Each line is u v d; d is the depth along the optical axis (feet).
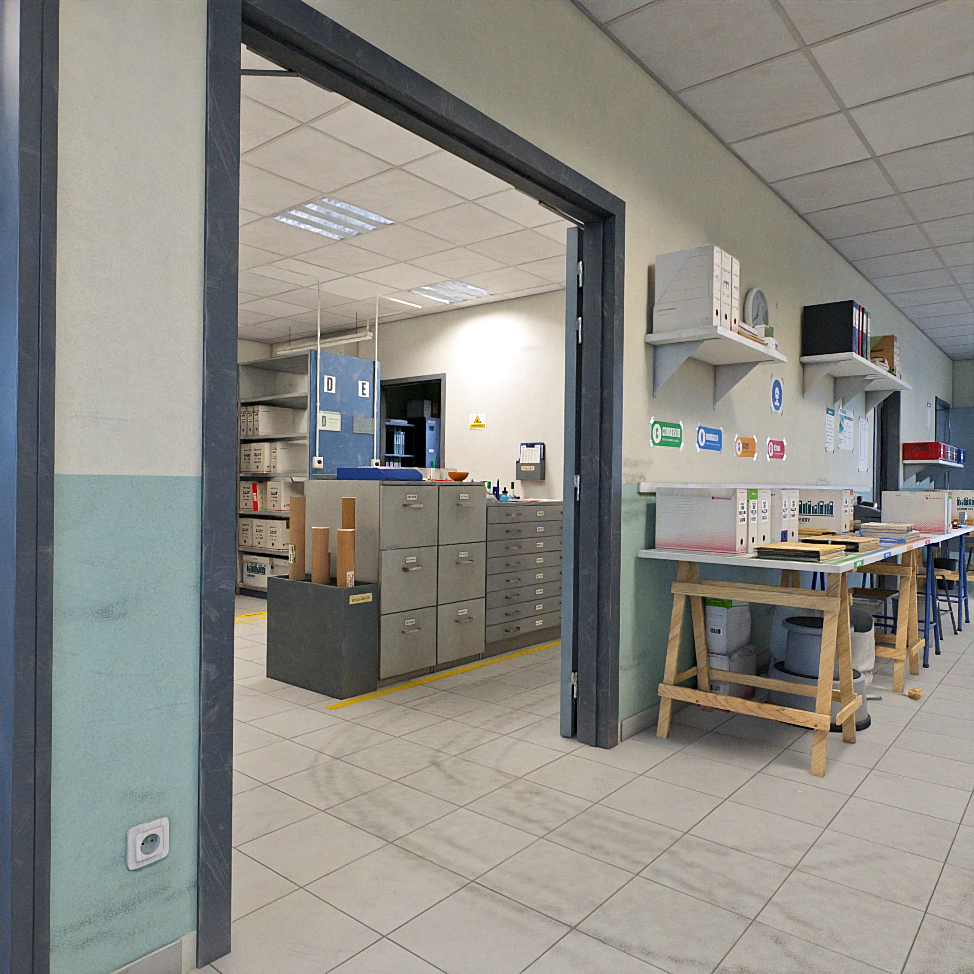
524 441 21.702
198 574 4.977
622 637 9.516
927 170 12.759
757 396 13.247
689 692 9.553
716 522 9.287
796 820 7.331
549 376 21.144
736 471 12.509
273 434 20.171
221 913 5.102
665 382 10.387
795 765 8.776
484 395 22.688
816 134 11.512
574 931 5.462
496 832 6.996
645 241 9.871
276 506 20.093
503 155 7.539
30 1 4.116
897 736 9.858
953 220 15.117
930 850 6.751
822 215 14.935
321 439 19.358
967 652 14.972
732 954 5.216
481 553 13.672
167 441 4.802
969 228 15.567
